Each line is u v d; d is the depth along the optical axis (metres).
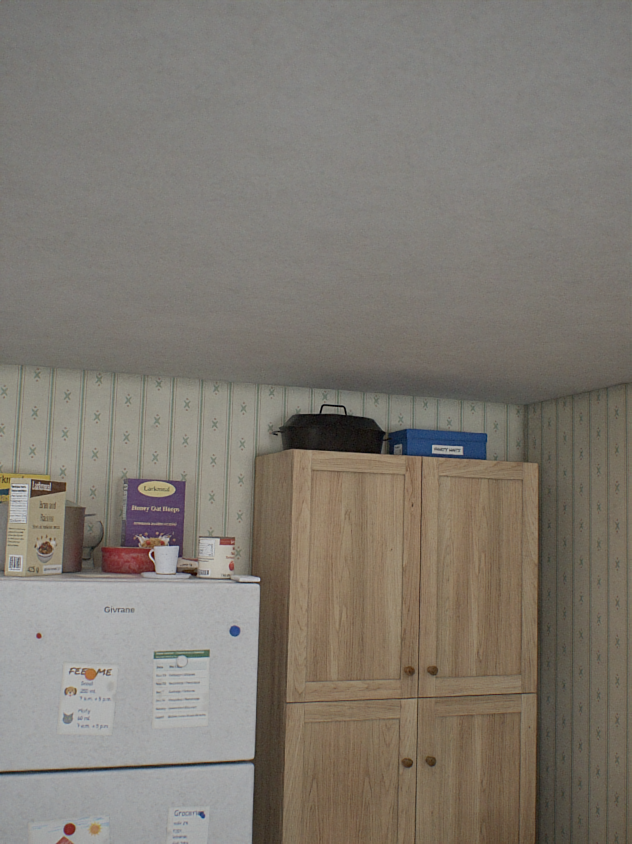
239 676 2.513
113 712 2.394
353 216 1.567
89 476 3.204
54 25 0.978
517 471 3.248
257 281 2.002
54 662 2.359
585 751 3.263
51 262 1.893
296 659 2.918
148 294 2.140
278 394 3.460
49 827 2.313
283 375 3.235
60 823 2.323
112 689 2.399
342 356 2.848
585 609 3.324
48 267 1.931
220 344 2.712
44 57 1.048
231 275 1.959
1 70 1.080
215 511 3.338
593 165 1.315
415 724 3.029
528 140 1.239
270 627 3.097
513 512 3.236
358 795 2.950
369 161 1.329
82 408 3.219
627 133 1.205
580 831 3.254
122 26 0.978
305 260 1.834
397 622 3.052
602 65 1.031
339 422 3.231
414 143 1.261
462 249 1.732
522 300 2.099
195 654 2.479
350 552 3.022
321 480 3.013
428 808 3.016
